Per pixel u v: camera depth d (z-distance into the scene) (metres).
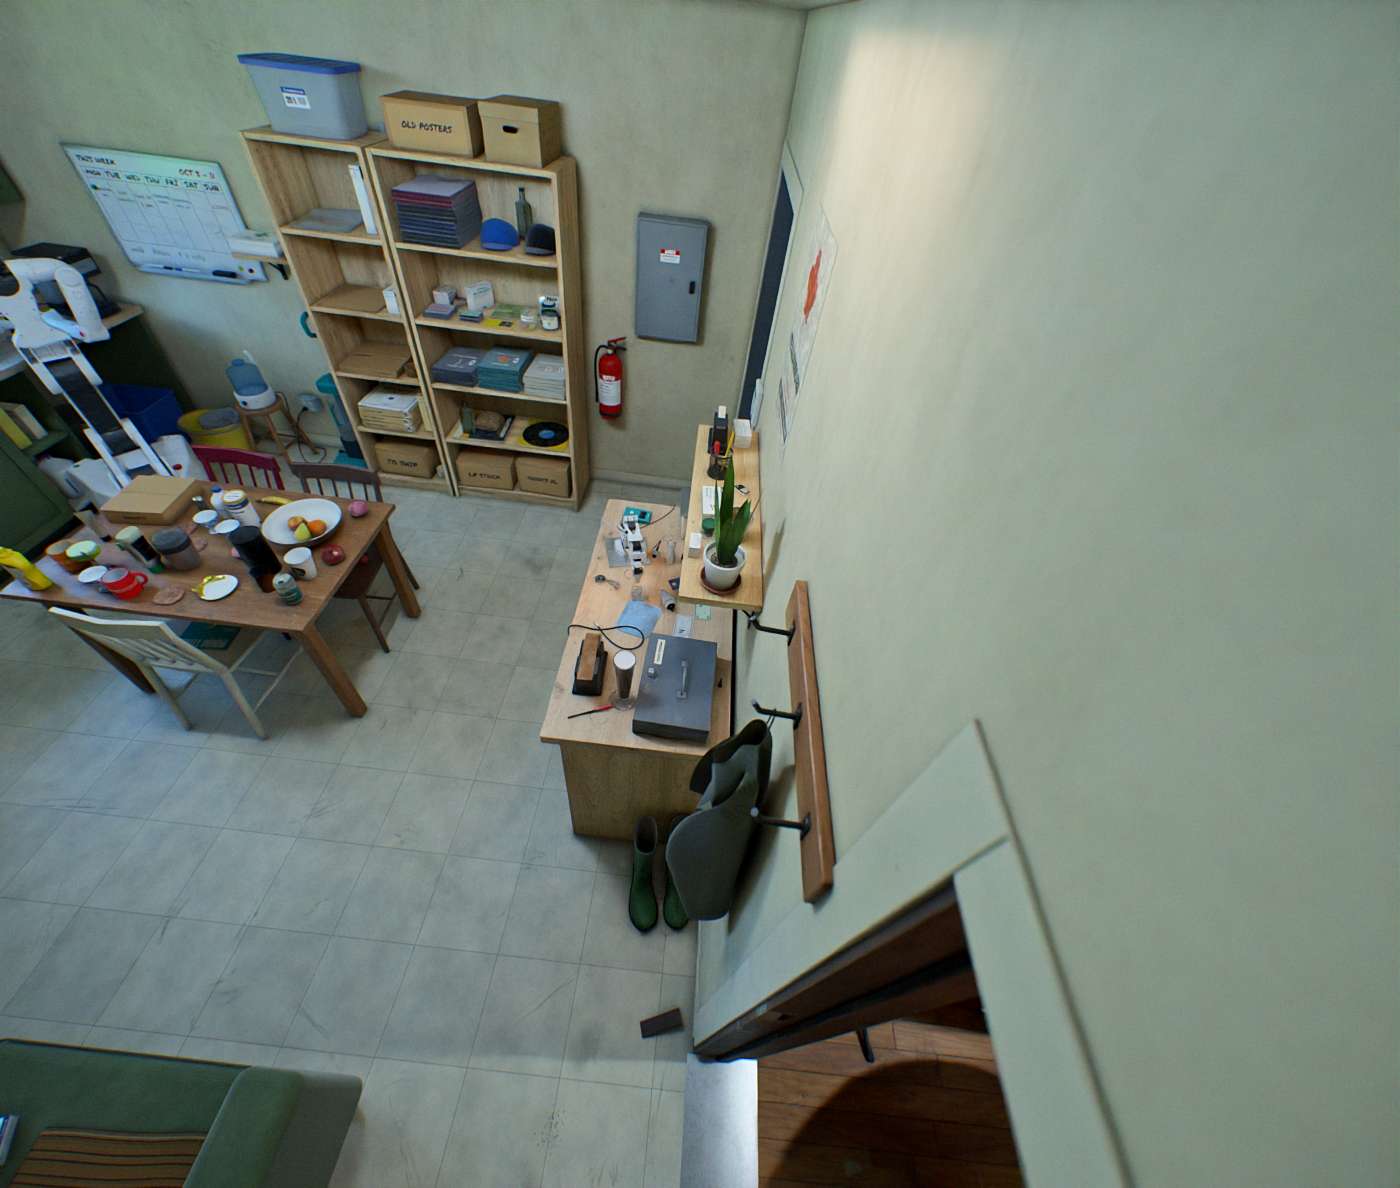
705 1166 1.667
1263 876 0.215
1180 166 0.296
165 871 2.077
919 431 0.601
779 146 2.571
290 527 2.291
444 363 3.156
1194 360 0.274
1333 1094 0.186
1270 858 0.214
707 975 1.736
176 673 2.646
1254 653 0.229
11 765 2.288
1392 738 0.182
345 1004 1.859
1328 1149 0.186
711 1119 1.740
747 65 2.382
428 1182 1.601
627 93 2.480
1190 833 0.246
